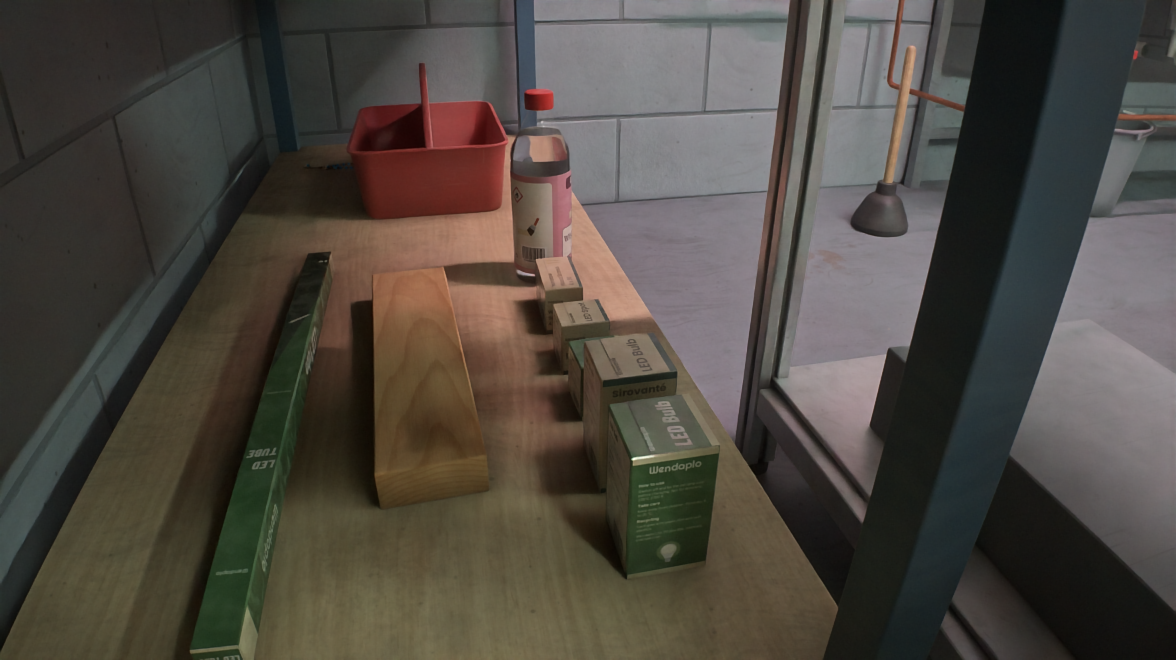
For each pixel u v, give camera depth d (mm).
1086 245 1603
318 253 936
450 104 1406
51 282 629
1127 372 652
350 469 598
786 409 793
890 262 1501
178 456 608
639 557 486
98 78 755
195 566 497
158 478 581
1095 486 509
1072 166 241
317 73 1536
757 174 1887
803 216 735
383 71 1565
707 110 1774
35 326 594
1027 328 272
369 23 1513
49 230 632
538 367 743
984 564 571
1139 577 427
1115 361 670
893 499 336
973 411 287
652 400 499
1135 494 498
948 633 524
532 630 457
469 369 740
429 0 1520
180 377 722
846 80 1819
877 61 1813
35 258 603
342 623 459
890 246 1581
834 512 682
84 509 543
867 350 1175
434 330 738
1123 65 226
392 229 1100
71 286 667
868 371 843
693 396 697
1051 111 228
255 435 587
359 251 1022
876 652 359
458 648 444
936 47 1784
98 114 752
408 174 1107
